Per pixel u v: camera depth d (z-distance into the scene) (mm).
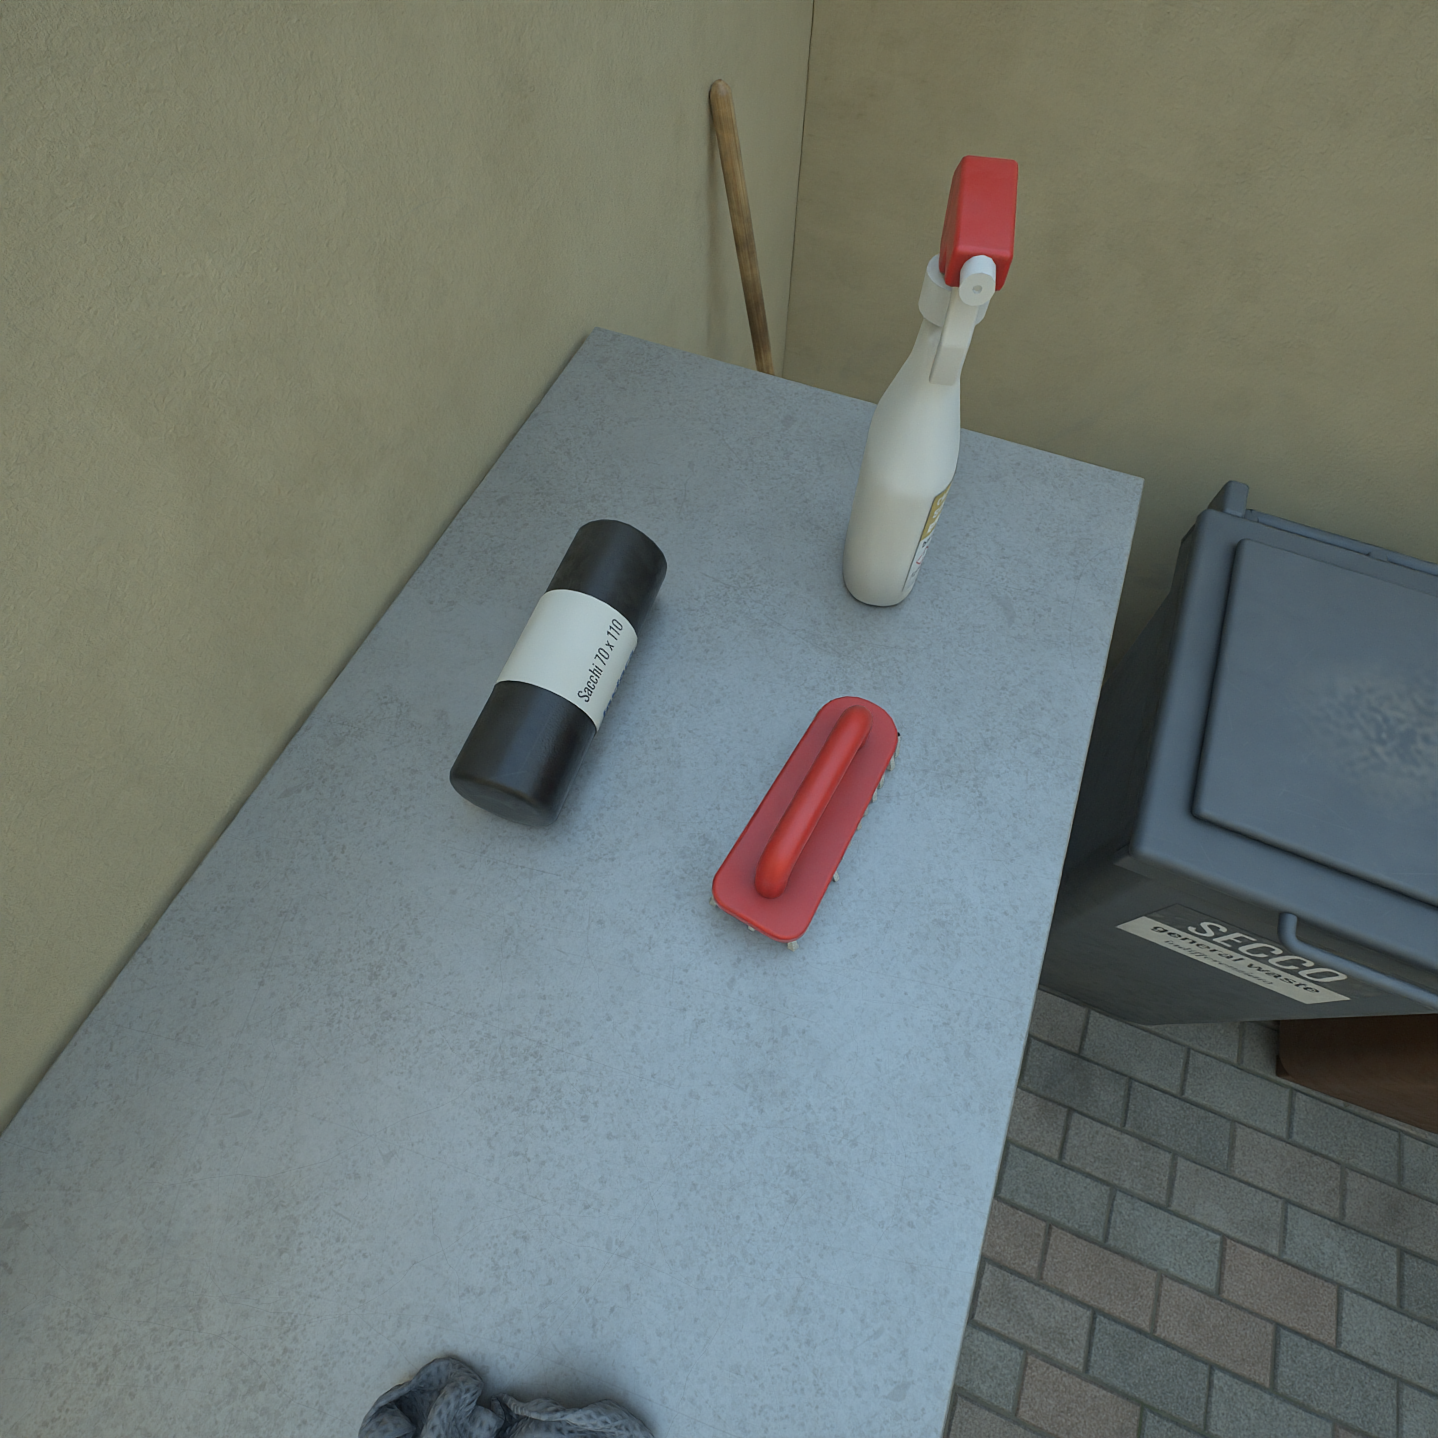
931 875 469
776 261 1170
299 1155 401
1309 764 851
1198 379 1153
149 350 351
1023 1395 1314
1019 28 899
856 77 1001
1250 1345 1344
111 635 381
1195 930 991
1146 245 1034
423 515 579
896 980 441
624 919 457
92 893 421
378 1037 427
